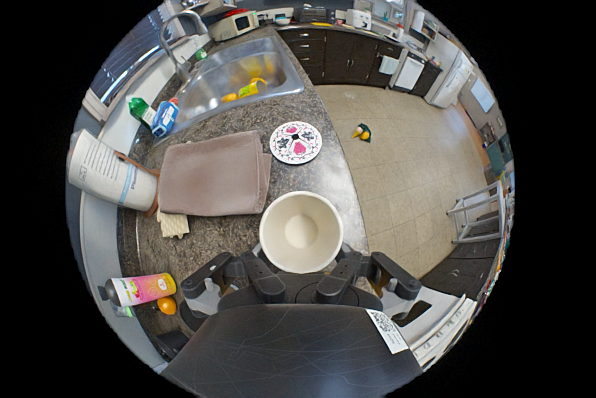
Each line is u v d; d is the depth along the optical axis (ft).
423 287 1.865
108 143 0.422
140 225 0.794
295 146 0.787
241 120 0.944
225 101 1.672
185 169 0.665
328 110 4.608
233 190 0.678
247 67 1.533
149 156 1.016
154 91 0.954
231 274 0.313
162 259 0.695
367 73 4.089
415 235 3.113
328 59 3.617
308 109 0.917
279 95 0.983
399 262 2.972
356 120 4.399
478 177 2.939
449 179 3.378
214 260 0.286
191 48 1.420
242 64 1.459
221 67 1.396
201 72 1.526
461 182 3.209
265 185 0.686
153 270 0.668
